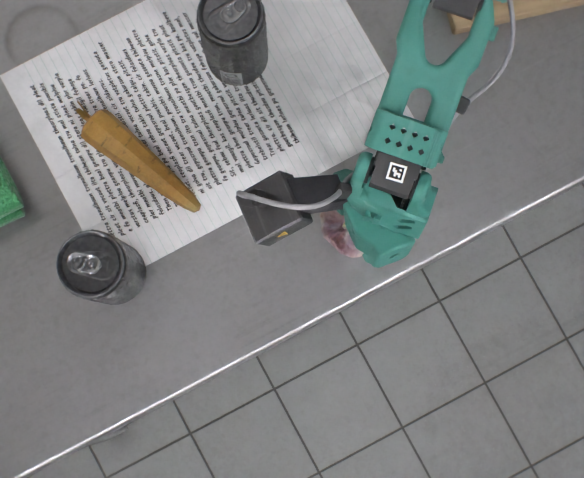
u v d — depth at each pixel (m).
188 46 1.037
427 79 0.823
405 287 1.914
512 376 1.896
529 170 1.025
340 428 1.885
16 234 1.017
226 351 1.005
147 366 1.003
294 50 1.037
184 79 1.034
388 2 1.044
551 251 1.922
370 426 1.886
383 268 1.014
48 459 0.993
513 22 0.857
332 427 1.885
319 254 1.015
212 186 1.022
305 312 1.009
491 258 1.920
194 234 1.016
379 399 1.891
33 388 1.000
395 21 1.042
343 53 1.037
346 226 0.921
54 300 1.010
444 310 1.909
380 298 1.912
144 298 1.010
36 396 1.000
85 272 0.887
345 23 1.040
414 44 0.821
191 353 1.004
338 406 1.890
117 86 1.033
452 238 1.017
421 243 1.016
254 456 1.879
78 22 1.041
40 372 1.002
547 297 1.912
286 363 1.898
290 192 0.870
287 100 1.031
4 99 1.032
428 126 0.820
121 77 1.034
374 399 1.891
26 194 1.022
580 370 1.897
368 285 1.012
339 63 1.036
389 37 1.040
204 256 1.015
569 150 1.027
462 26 1.024
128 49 1.037
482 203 1.021
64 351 1.004
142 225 1.017
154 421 1.886
